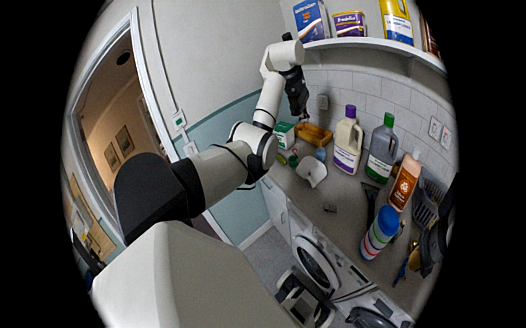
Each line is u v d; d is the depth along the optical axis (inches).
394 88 11.46
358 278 11.41
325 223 16.49
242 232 48.00
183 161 6.82
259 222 51.78
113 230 15.59
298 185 23.81
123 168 3.54
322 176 22.86
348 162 20.01
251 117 34.49
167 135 22.91
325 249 19.26
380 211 8.01
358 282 11.32
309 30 18.96
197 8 16.19
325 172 22.76
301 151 31.34
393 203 11.34
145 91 16.69
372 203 13.57
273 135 11.23
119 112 46.14
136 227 2.57
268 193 39.03
